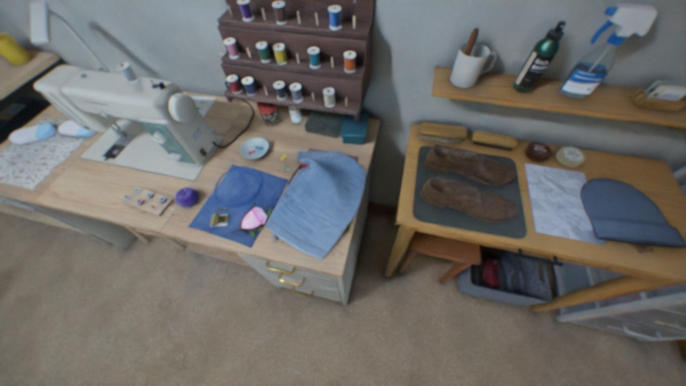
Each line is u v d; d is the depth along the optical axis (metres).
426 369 1.184
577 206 0.771
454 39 0.717
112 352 1.253
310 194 0.774
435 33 0.716
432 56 0.769
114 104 0.726
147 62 1.059
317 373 1.186
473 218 0.754
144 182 0.875
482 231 0.732
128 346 1.265
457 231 0.739
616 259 0.684
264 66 0.775
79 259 1.512
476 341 1.238
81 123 0.851
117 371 1.211
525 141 0.916
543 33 0.657
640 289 0.815
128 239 1.534
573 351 1.206
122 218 0.802
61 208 0.831
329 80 0.747
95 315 1.345
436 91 0.724
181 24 0.878
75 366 1.226
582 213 0.758
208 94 1.130
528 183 0.820
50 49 1.131
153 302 1.372
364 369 1.190
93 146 0.973
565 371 1.166
